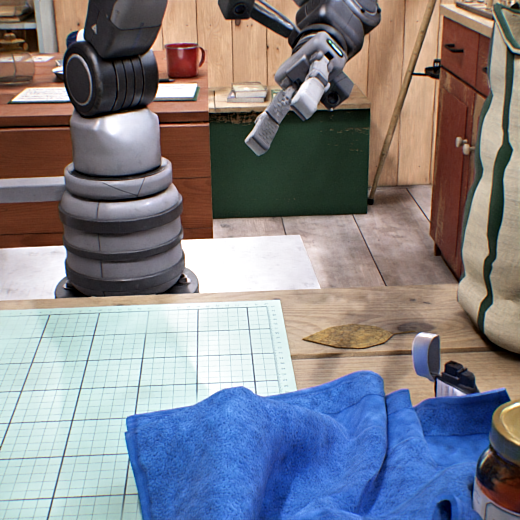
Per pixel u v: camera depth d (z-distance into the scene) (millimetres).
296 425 619
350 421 694
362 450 640
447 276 2929
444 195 2845
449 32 2729
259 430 581
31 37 3512
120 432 694
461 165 2638
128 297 935
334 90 724
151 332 854
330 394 723
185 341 835
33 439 687
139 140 1141
